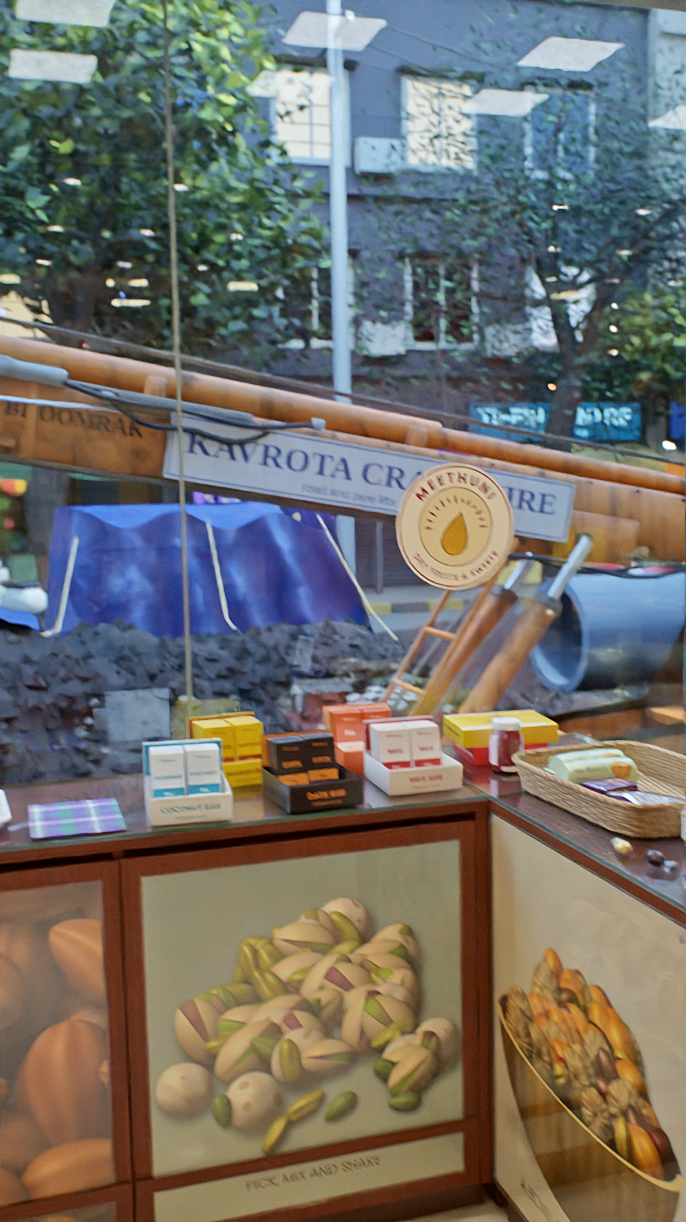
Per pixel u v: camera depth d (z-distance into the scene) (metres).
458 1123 2.325
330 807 2.222
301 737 2.344
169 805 2.133
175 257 2.515
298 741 2.310
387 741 2.392
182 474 2.560
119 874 2.109
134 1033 2.123
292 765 2.299
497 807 2.256
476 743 2.528
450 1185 2.343
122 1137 2.133
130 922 2.103
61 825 2.143
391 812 2.232
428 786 2.321
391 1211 2.353
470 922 2.305
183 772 2.226
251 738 2.490
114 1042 2.114
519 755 2.355
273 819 2.166
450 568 2.764
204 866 2.135
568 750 2.409
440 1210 2.385
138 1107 2.137
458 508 2.757
